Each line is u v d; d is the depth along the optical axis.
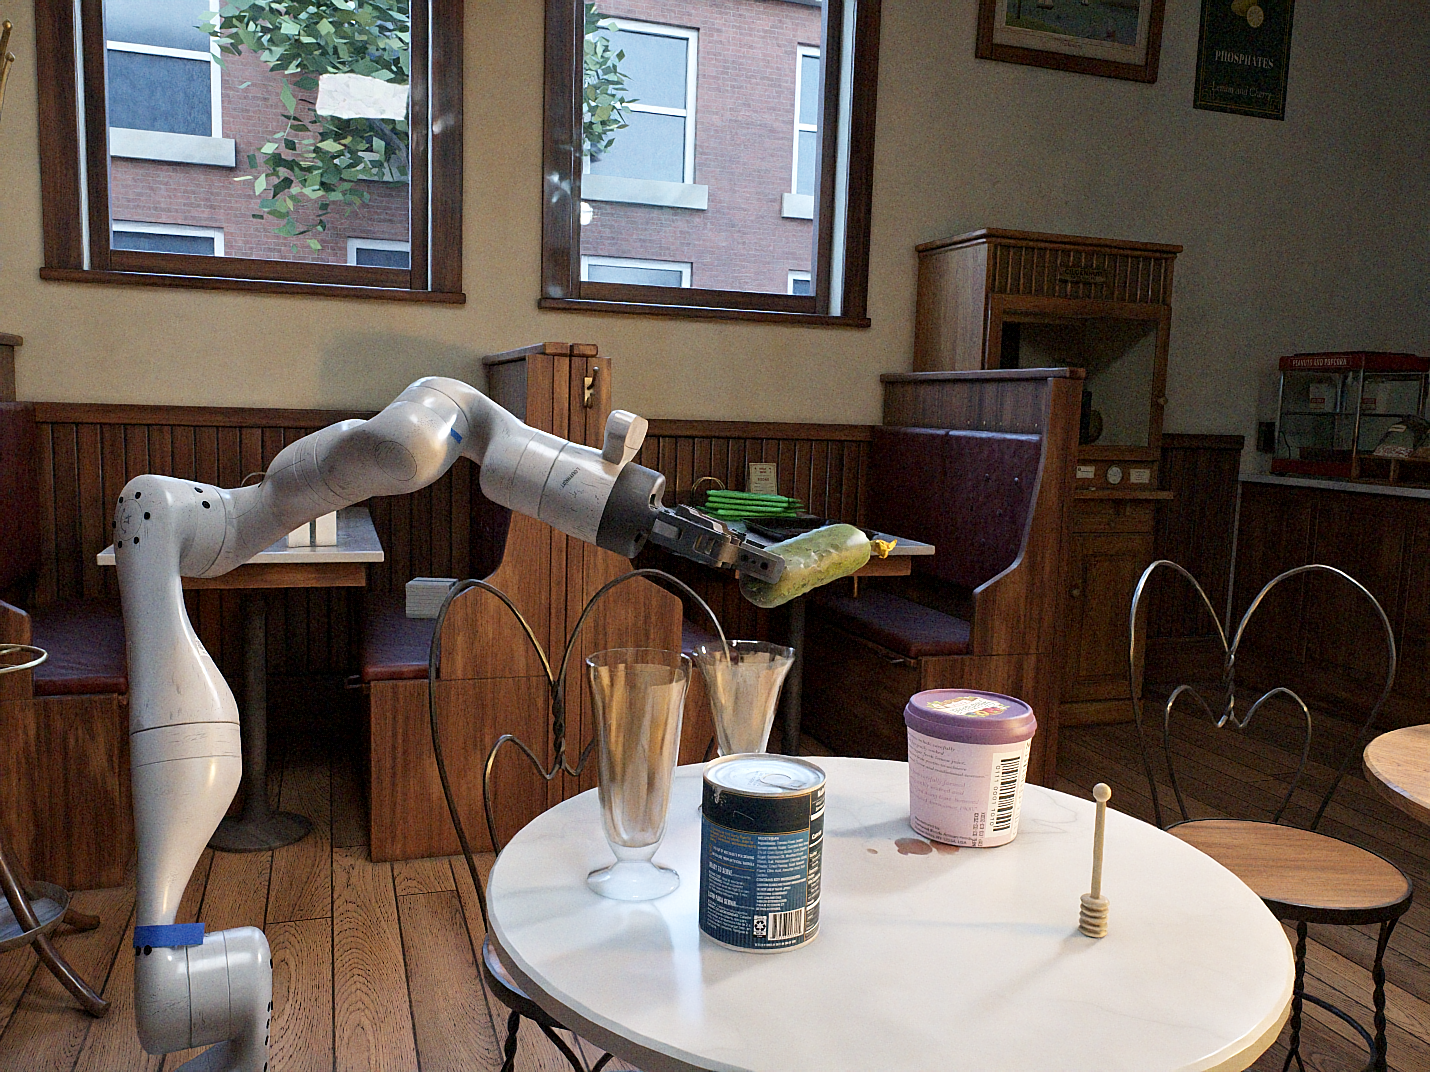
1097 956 0.783
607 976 0.735
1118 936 0.815
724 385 4.054
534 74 3.713
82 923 2.302
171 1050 0.953
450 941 2.342
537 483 0.909
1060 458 3.191
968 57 4.196
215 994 0.953
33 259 3.329
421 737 2.717
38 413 3.364
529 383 2.693
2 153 3.272
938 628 3.389
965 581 3.593
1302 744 3.986
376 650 2.857
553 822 0.999
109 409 3.422
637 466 0.927
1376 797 3.442
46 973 2.163
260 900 2.502
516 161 3.730
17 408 3.125
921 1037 0.675
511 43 3.678
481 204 3.711
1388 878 1.660
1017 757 0.966
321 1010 2.065
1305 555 4.500
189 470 3.530
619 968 0.745
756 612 4.202
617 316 3.901
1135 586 4.115
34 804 2.467
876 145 4.124
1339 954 2.412
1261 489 4.723
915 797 0.998
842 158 4.128
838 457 4.228
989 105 4.248
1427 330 5.071
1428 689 4.007
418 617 3.290
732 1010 0.698
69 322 3.379
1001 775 0.961
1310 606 4.492
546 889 0.862
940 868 0.926
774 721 4.061
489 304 3.759
